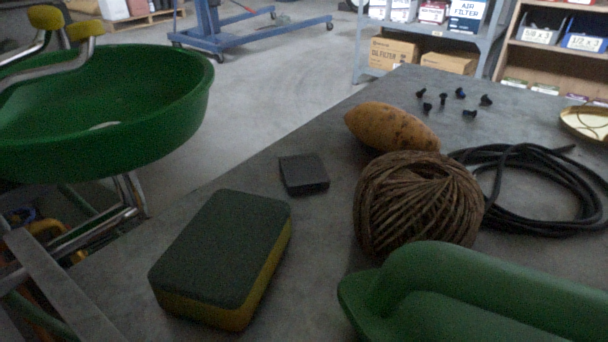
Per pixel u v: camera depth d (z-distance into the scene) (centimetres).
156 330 21.8
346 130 42.3
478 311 18.9
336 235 28.3
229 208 26.2
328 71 303.6
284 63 320.0
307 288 24.3
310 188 32.7
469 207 21.9
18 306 57.1
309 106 247.1
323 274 25.2
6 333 69.5
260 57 333.5
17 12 109.1
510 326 18.2
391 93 51.3
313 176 33.4
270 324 22.1
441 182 22.7
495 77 231.4
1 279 41.3
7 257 136.7
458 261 15.7
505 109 47.1
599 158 37.5
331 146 39.4
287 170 34.2
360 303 19.3
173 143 39.2
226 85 277.6
